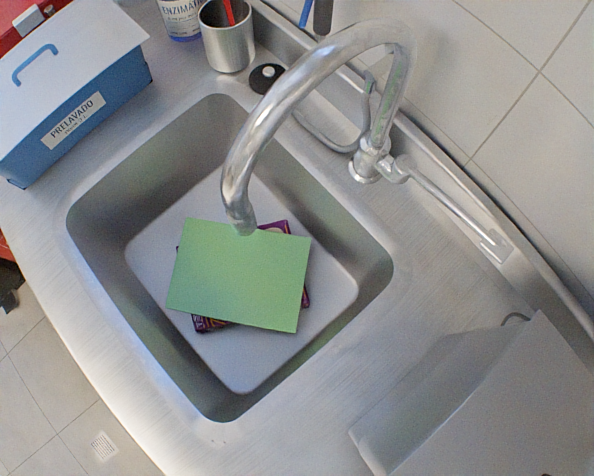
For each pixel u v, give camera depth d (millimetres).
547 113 353
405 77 387
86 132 634
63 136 593
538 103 355
